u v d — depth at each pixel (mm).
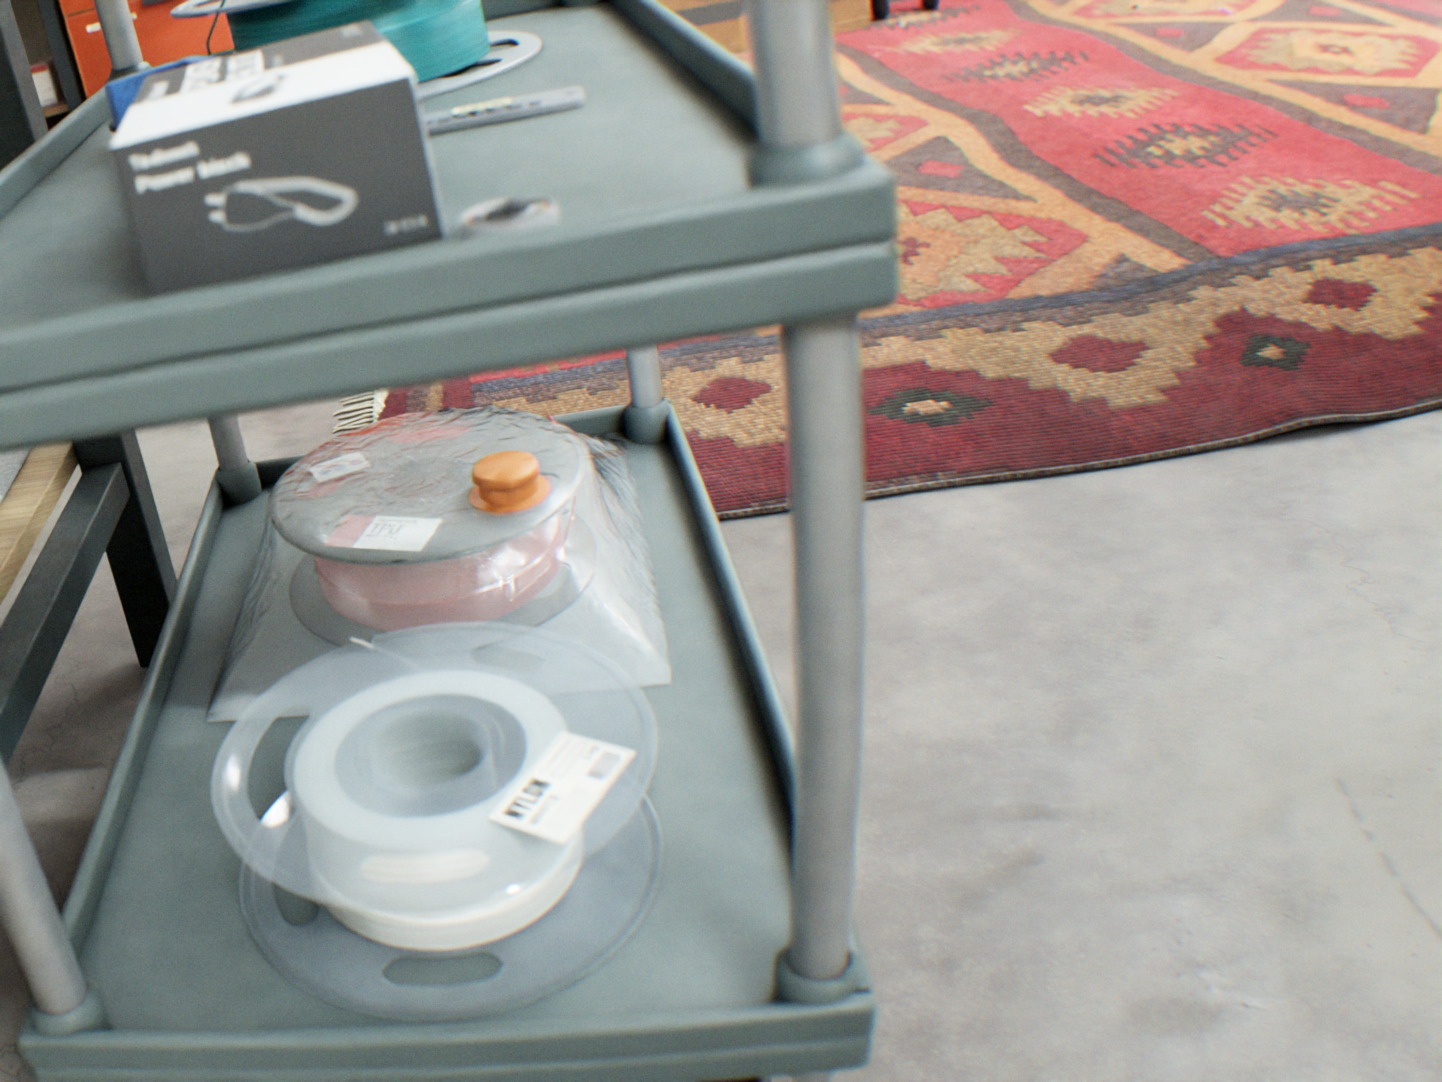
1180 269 1090
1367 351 854
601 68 579
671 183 393
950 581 836
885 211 300
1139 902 544
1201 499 798
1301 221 1088
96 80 2843
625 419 881
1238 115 1399
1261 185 1199
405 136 397
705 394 1201
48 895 515
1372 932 459
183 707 759
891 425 1037
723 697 610
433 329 351
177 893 614
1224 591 708
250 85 452
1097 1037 492
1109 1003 504
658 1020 436
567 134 485
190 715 749
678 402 1205
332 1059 484
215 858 629
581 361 1362
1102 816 603
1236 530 752
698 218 316
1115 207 1275
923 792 676
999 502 894
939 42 2149
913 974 571
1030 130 1586
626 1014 463
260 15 664
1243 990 472
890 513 936
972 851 623
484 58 665
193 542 908
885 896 622
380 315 353
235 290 364
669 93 501
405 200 406
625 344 336
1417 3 1583
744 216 312
